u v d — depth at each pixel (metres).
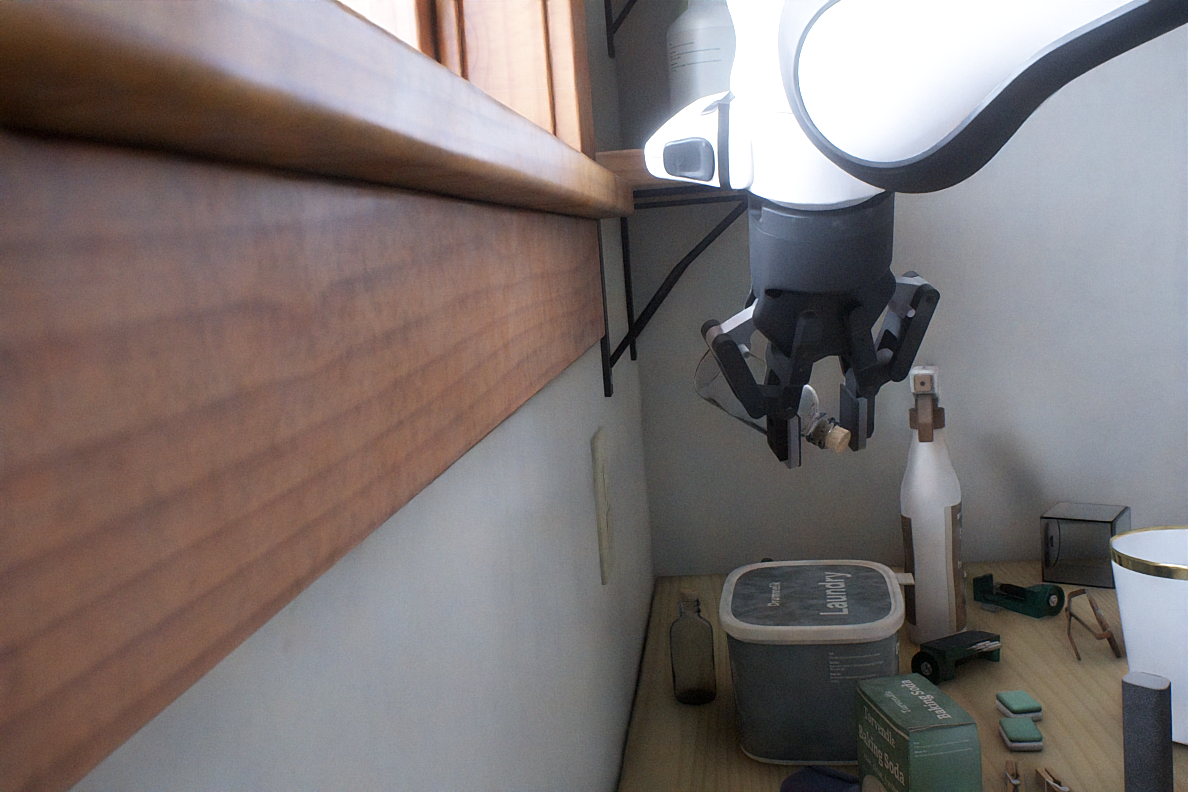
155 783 0.212
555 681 0.662
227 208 0.218
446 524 0.436
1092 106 1.351
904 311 0.652
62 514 0.158
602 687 0.875
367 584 0.339
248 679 0.254
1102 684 1.026
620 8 1.398
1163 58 1.336
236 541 0.213
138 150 0.187
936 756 0.686
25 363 0.152
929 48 0.400
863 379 0.664
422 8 0.758
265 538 0.226
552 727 0.642
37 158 0.158
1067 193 1.365
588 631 0.817
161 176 0.193
